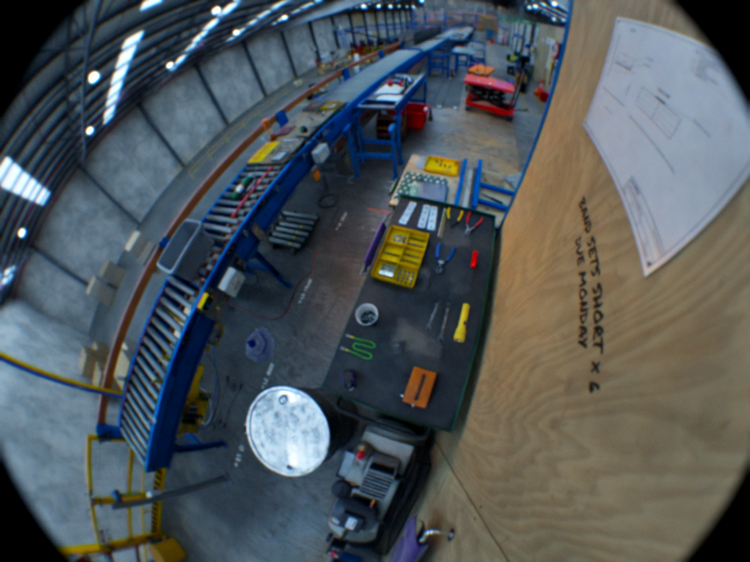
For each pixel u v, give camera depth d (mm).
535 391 388
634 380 146
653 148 122
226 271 1367
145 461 749
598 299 267
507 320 725
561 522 132
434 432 1284
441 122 3145
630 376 155
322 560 1020
